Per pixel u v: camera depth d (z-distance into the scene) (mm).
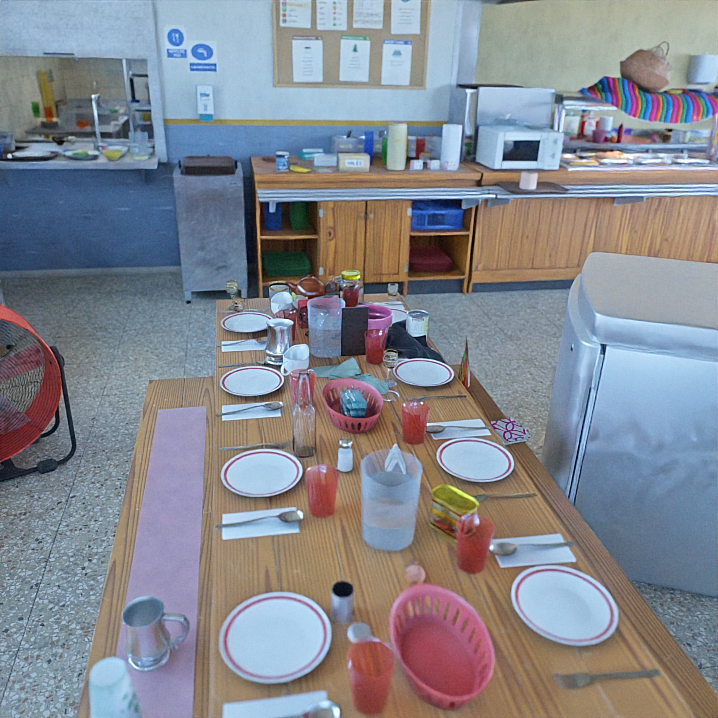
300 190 4278
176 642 1495
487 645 1087
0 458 2705
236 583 1272
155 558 1733
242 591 1254
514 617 1215
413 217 4732
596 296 2121
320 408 1888
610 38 6690
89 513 2579
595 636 1160
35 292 4759
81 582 2254
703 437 2019
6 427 2780
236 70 4666
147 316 4408
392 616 1132
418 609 1228
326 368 2114
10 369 2697
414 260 5010
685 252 5143
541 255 4924
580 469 2200
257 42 4615
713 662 2027
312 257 4911
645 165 4939
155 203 4946
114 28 4390
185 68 4601
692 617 2186
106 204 4885
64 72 7953
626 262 2469
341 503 1502
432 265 4922
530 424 3278
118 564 1711
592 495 2207
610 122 6895
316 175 4339
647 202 4901
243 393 1928
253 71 4689
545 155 4639
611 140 6527
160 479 2043
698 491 2095
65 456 2923
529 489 1568
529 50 6593
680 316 1980
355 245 4621
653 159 5202
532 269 4946
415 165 4570
